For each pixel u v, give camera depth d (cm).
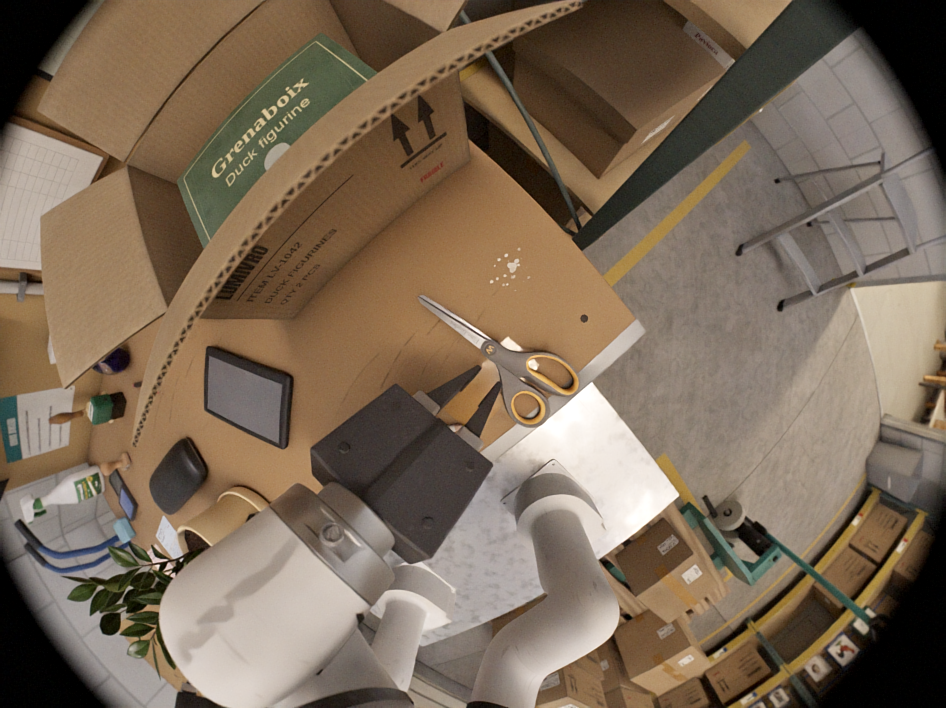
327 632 7.9
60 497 29.3
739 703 63.6
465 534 48.5
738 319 109.2
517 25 6.2
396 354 32.3
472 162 30.0
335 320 32.8
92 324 12.6
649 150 52.7
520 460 46.5
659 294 113.0
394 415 18.0
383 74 11.4
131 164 16.9
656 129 44.7
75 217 12.7
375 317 32.3
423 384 32.3
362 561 10.3
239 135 16.2
